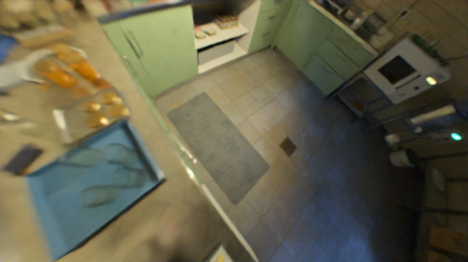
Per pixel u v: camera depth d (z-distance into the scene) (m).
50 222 0.317
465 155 1.313
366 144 1.798
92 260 0.315
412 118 1.333
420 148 1.650
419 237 1.100
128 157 0.434
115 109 0.478
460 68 1.072
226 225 0.424
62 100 0.458
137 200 0.389
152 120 0.509
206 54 1.451
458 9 0.924
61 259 0.300
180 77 1.307
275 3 1.356
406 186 1.664
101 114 0.459
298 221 1.191
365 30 1.240
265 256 1.026
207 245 0.391
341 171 1.515
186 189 0.442
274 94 1.761
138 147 0.454
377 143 1.865
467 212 0.956
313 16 1.420
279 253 1.054
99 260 0.319
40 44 0.530
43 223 0.303
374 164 1.683
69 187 0.361
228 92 1.608
